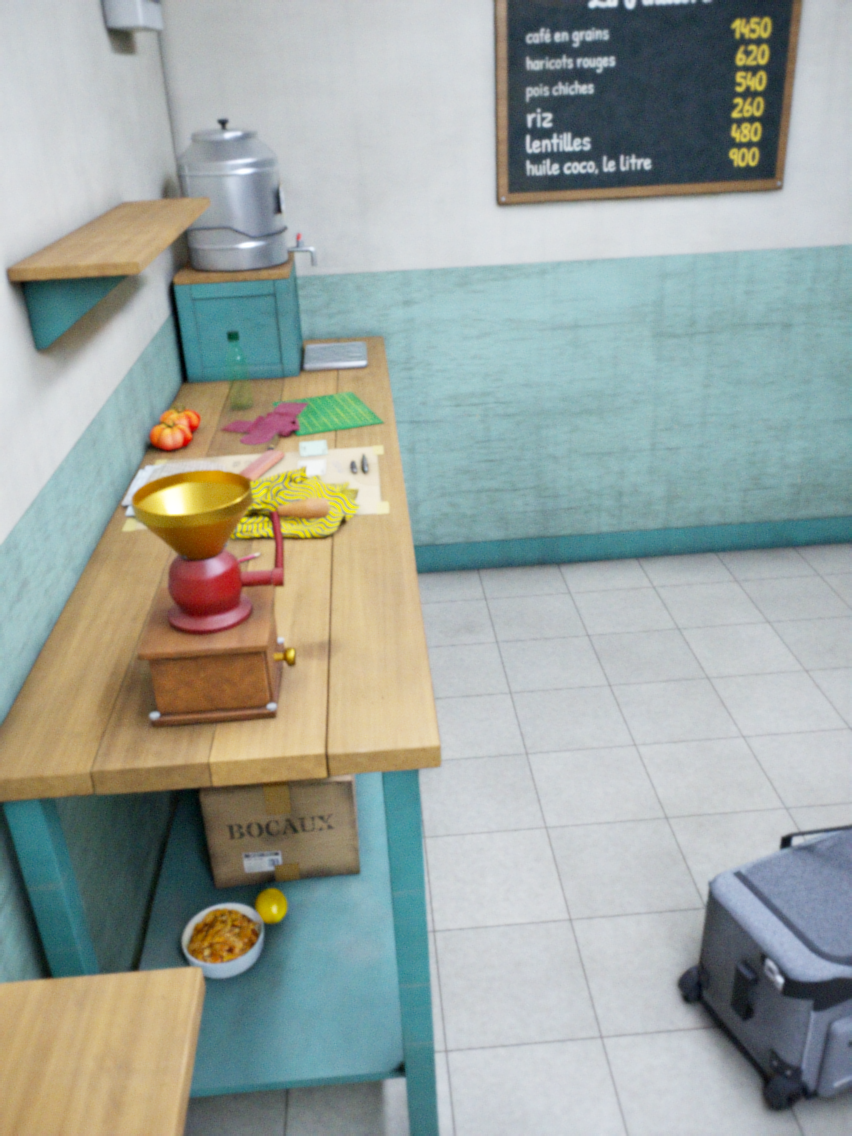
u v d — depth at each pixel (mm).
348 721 1357
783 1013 1737
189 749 1317
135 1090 851
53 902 1401
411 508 3647
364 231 3220
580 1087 1843
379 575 1747
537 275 3314
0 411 1476
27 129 1690
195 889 2032
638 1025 1956
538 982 2058
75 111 1994
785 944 1734
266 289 2811
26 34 1720
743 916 1802
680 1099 1813
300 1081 1639
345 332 3353
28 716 1402
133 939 1989
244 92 3022
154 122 2791
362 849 2115
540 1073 1872
